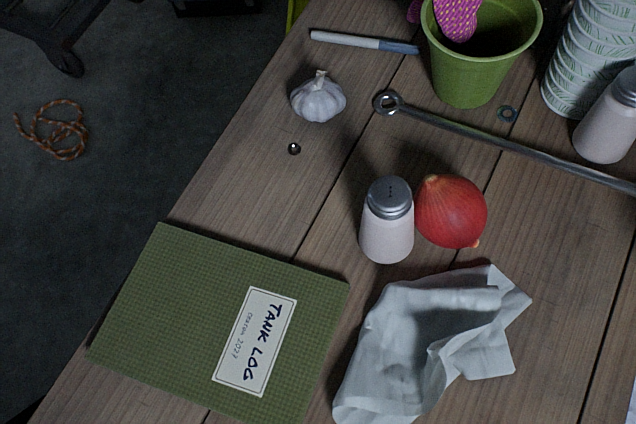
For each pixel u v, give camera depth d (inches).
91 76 73.10
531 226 23.70
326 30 29.13
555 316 22.03
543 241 23.38
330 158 25.82
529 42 22.33
